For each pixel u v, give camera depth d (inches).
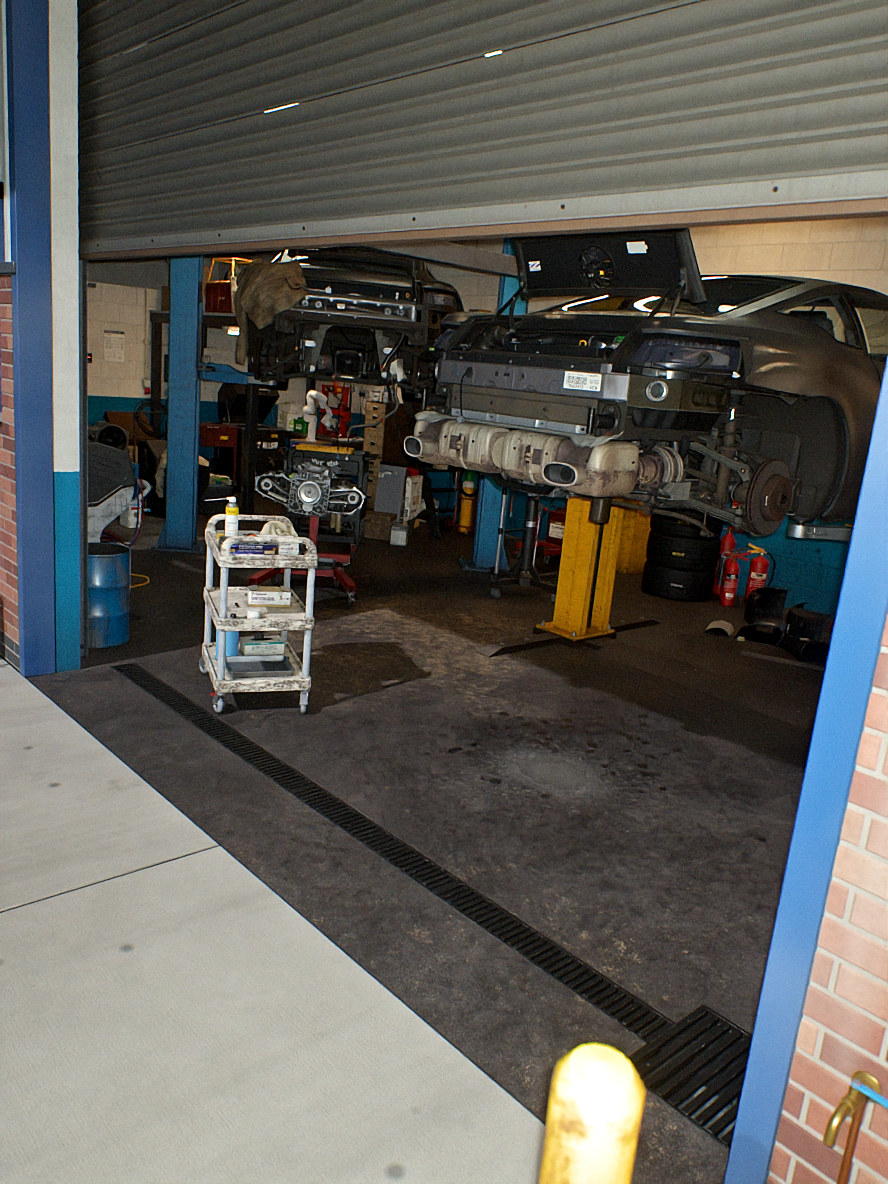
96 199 185.28
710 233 340.46
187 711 189.94
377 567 337.94
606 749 189.36
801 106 79.16
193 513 335.85
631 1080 44.88
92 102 180.42
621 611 305.59
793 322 155.79
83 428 203.47
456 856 142.45
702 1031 108.87
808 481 171.94
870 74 74.54
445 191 112.11
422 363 320.27
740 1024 110.28
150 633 237.60
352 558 345.97
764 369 139.87
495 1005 109.69
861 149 75.97
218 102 146.74
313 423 448.24
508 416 156.36
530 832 152.04
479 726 195.45
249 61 140.42
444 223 111.46
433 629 264.62
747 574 342.64
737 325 140.29
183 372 321.42
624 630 281.98
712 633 288.21
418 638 254.55
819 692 239.27
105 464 239.45
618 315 158.74
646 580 335.16
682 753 190.89
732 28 82.23
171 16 156.01
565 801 164.36
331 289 284.04
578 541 258.34
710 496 162.87
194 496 341.50
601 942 123.93
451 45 109.02
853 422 161.68
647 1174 88.09
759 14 80.85
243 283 270.48
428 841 146.18
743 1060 104.35
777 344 143.28
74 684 198.26
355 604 283.99
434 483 465.92
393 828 149.26
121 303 451.42
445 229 110.49
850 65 75.98
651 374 135.36
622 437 140.60
